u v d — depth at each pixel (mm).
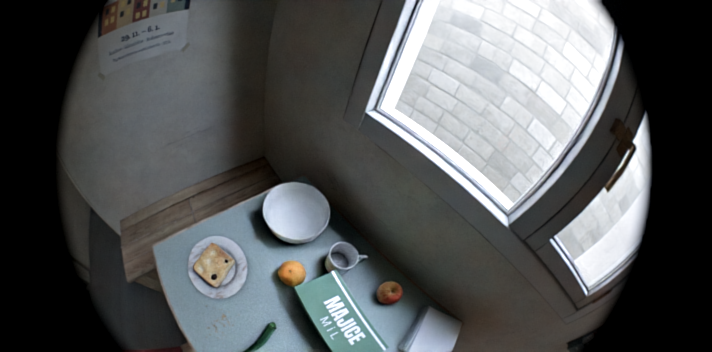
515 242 276
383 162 481
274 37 630
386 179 494
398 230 528
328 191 723
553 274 202
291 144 808
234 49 568
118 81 206
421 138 423
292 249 506
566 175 173
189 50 414
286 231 536
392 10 297
